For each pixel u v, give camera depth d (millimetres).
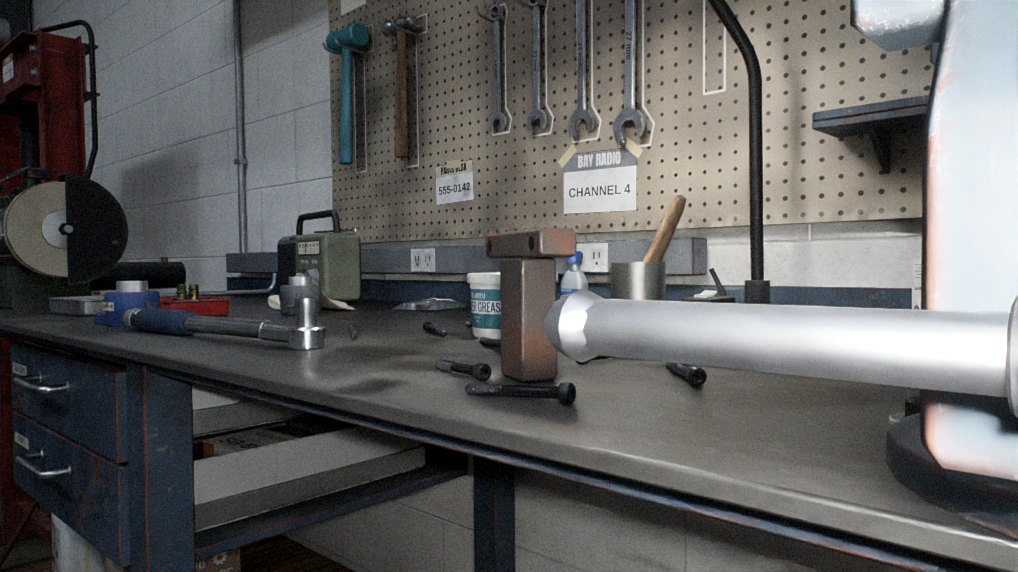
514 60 1366
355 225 1747
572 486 1325
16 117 2514
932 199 132
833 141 967
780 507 271
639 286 829
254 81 2114
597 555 1290
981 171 125
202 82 2355
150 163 2684
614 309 149
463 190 1475
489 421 389
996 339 102
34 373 1151
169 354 698
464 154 1470
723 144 1077
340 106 1775
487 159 1425
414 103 1576
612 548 1267
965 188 127
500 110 1385
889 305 921
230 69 2216
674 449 328
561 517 1346
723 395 457
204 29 2331
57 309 1291
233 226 2237
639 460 315
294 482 1096
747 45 943
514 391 447
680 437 350
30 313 1336
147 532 865
